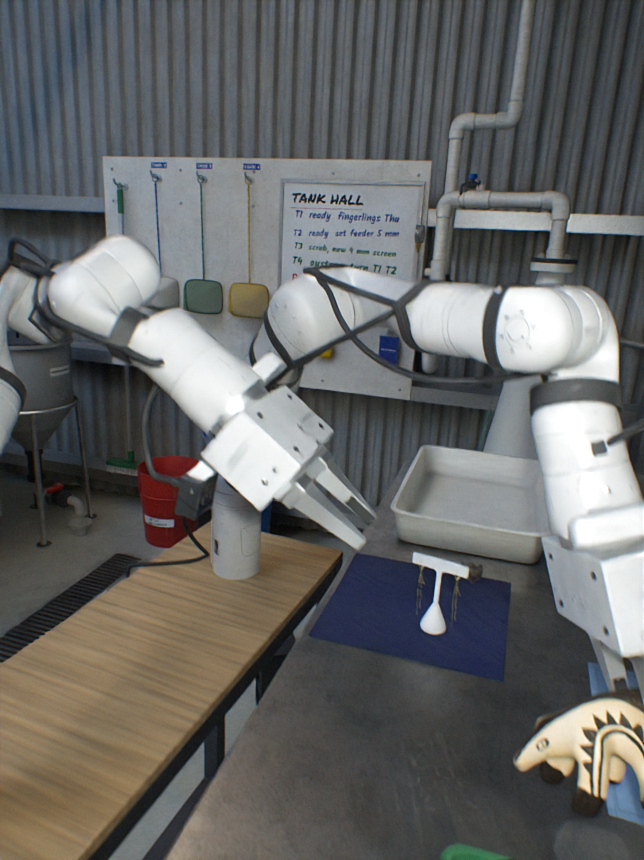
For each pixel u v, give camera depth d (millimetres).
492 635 932
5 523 3180
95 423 3548
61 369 2889
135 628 1012
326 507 553
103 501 3498
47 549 2945
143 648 964
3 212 3379
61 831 665
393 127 2666
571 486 500
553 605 1022
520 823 629
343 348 2798
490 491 1482
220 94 2836
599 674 858
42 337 841
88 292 558
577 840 614
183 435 3401
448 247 2419
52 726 804
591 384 498
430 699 795
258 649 978
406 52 2554
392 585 1055
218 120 2866
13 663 916
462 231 2686
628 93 2373
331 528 557
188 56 2849
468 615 979
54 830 666
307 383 2896
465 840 608
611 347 520
